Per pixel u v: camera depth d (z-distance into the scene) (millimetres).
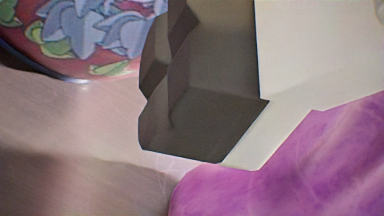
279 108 104
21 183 314
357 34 97
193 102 103
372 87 100
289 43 103
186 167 398
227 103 104
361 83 99
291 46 103
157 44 116
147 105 115
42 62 365
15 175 315
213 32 106
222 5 108
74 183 335
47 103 361
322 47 100
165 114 110
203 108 104
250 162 114
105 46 345
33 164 326
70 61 357
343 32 99
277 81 102
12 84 354
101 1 326
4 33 359
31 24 344
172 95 105
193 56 103
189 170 398
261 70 104
